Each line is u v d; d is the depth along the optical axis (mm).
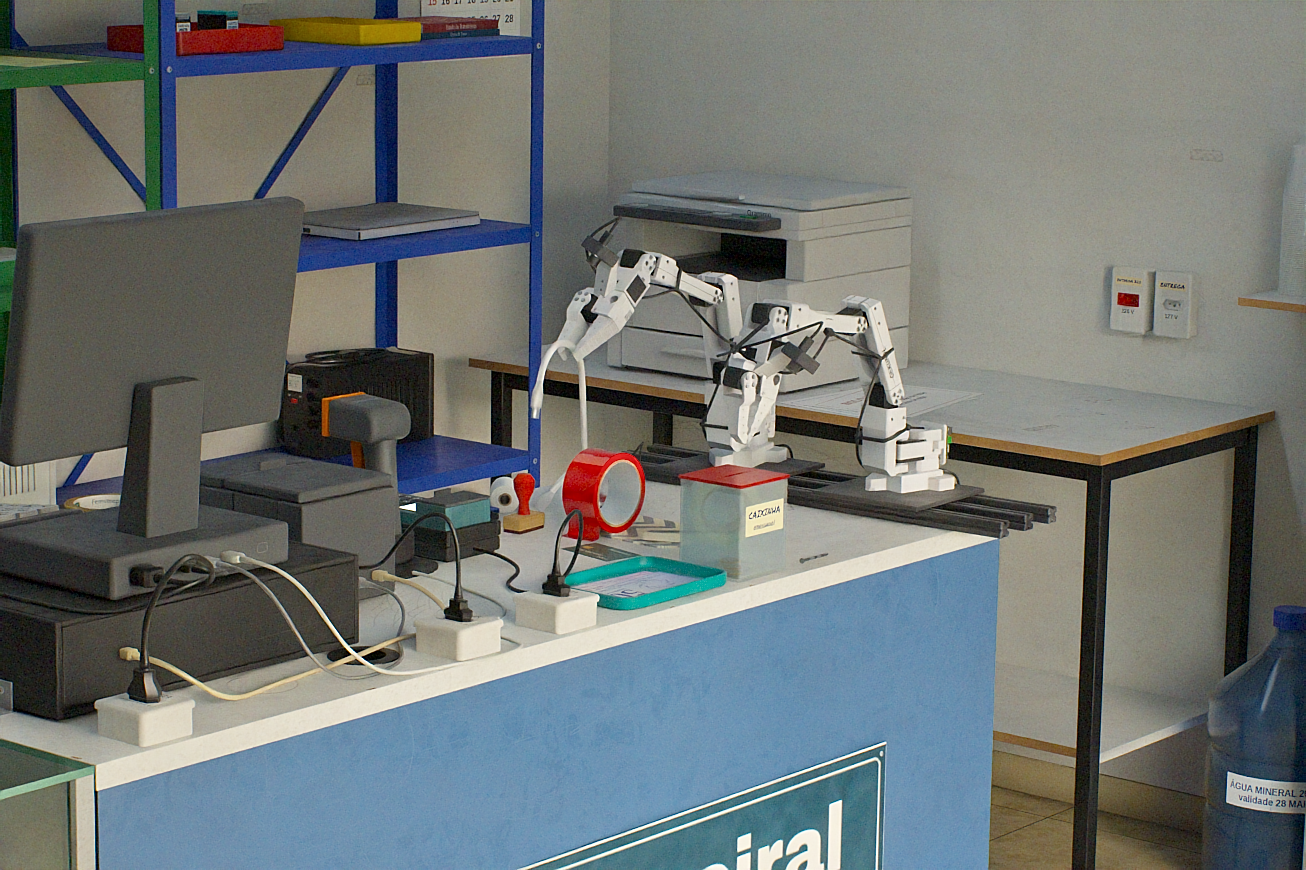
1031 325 6116
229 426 3391
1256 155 5769
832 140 6353
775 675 3819
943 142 6188
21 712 3184
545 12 6515
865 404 4086
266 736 3178
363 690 3283
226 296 3329
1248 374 5837
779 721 3837
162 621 3231
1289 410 5794
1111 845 5943
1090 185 5994
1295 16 5685
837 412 5719
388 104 6190
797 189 6026
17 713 3180
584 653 3537
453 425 6462
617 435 6803
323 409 3776
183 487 3307
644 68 6628
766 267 6069
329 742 3253
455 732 3397
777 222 5862
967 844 4187
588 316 4104
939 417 5689
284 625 3363
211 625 3283
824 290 5930
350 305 6196
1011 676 6090
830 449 6454
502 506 4124
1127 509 6035
